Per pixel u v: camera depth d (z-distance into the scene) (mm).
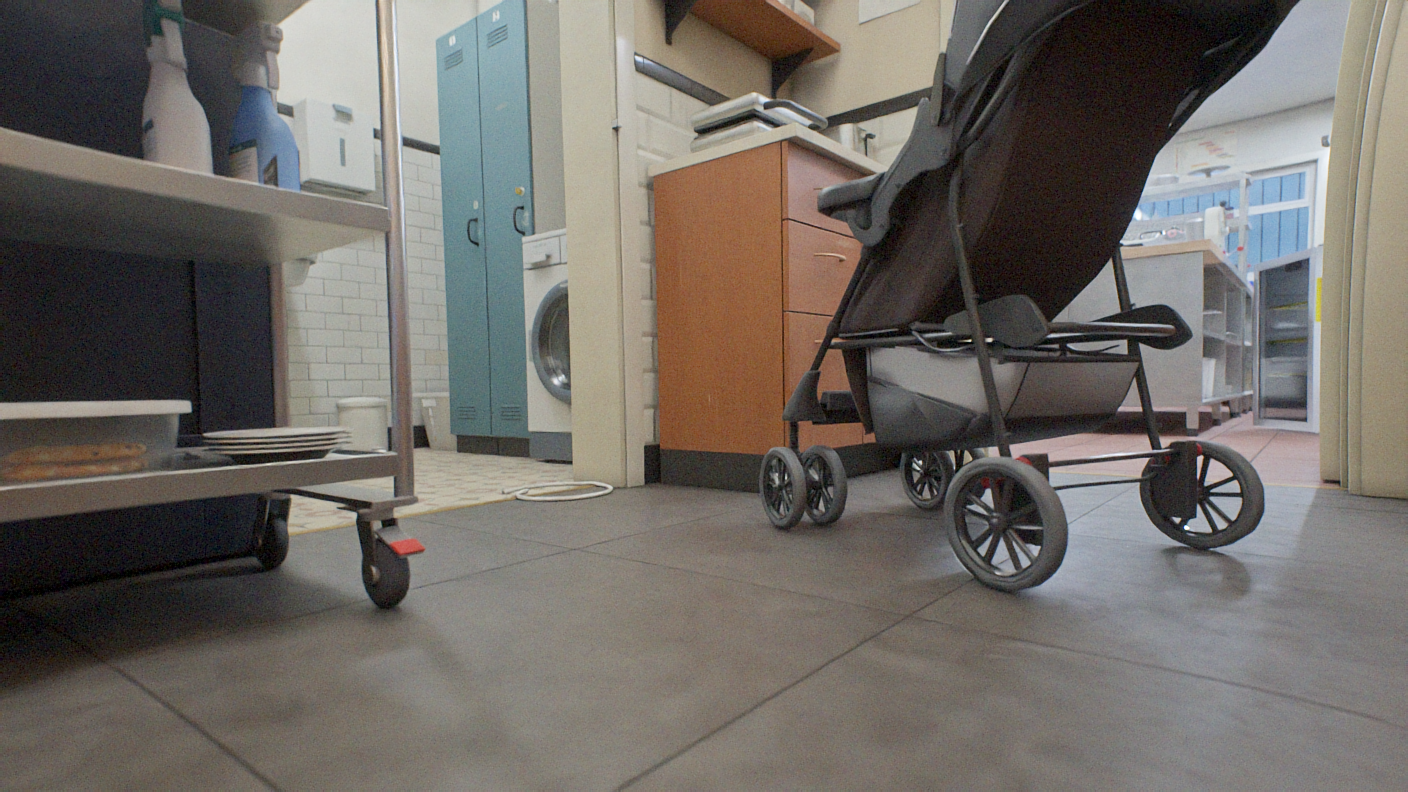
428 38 3588
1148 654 734
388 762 546
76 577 1084
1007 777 510
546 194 2855
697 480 1963
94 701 686
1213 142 7308
